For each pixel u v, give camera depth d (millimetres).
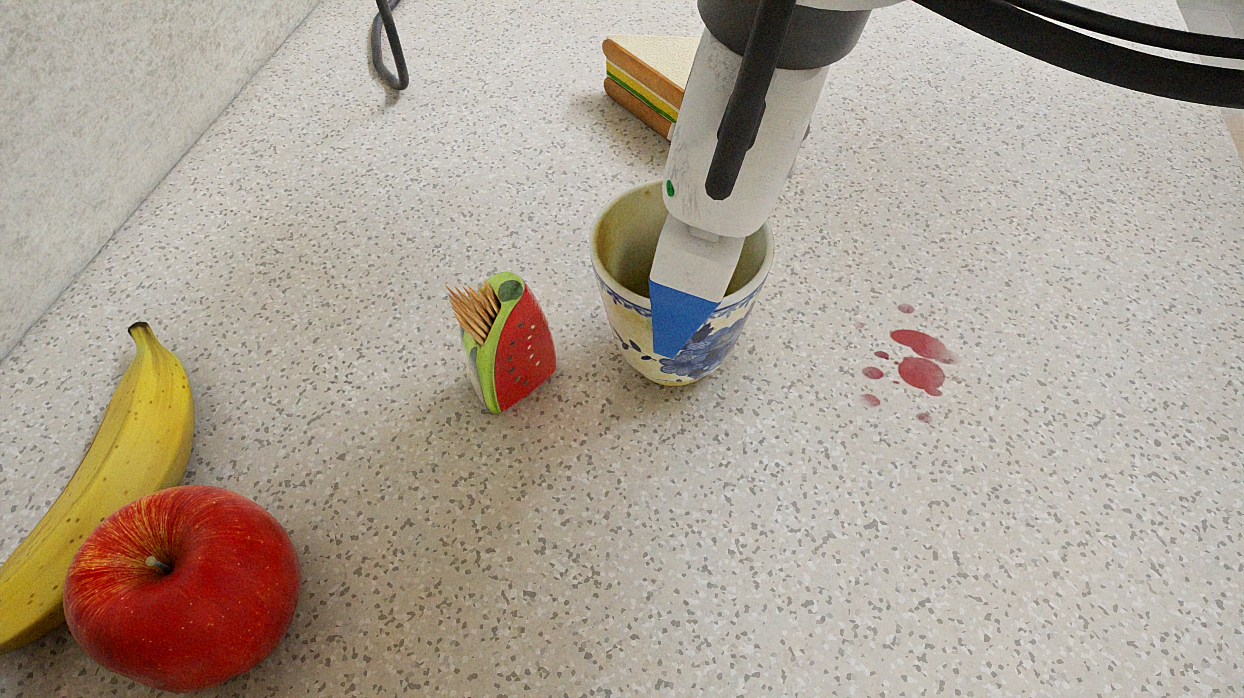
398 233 458
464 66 563
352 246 452
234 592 269
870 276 434
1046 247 447
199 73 513
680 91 469
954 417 377
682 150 221
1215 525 342
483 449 368
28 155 404
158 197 479
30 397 389
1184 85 148
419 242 453
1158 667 305
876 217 463
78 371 398
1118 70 151
